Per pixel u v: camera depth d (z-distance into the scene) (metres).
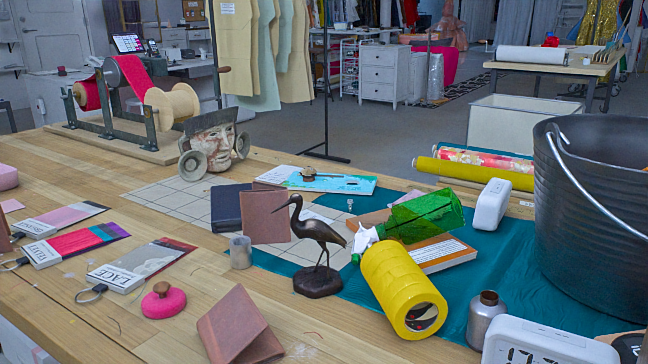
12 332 1.051
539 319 0.641
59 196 1.072
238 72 2.988
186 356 0.585
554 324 0.634
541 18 12.958
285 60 3.275
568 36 6.266
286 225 0.840
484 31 15.939
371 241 0.807
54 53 6.487
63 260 0.805
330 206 1.006
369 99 6.681
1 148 1.430
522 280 0.736
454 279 0.740
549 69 3.201
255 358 0.563
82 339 0.616
